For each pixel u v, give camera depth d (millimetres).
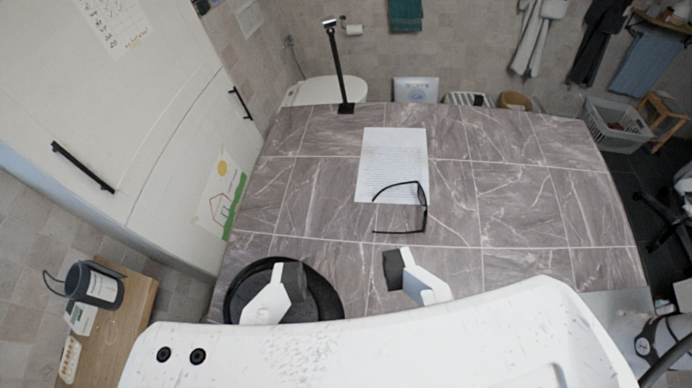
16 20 159
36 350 335
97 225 524
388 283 127
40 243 399
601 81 1258
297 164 828
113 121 386
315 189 764
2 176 300
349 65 1731
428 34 1413
